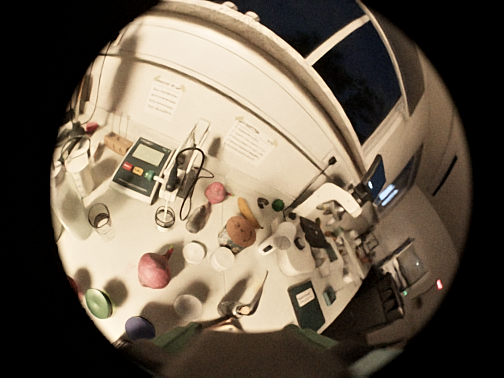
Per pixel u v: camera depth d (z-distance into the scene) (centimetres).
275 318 24.5
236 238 30.7
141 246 17.9
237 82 31.1
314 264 45.1
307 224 43.3
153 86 24.7
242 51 25.8
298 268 38.1
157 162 28.7
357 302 80.9
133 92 21.9
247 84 32.2
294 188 76.4
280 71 33.1
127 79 16.4
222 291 23.8
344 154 65.1
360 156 53.1
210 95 35.2
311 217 47.9
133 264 14.1
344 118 37.7
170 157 32.5
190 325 5.4
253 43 23.7
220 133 46.4
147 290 12.9
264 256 40.4
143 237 19.5
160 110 32.4
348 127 40.6
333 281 53.0
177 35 12.6
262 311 24.8
